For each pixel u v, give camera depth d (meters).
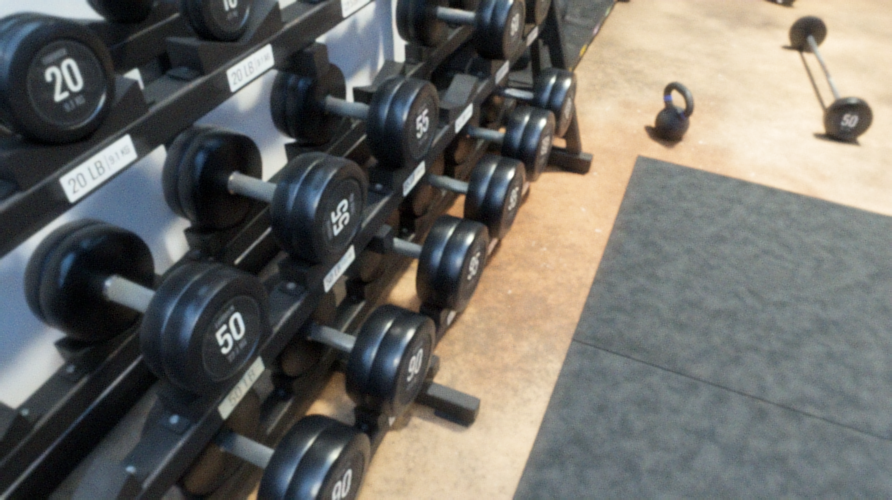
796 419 1.436
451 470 1.342
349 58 1.949
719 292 1.757
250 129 1.589
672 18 3.385
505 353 1.591
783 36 3.232
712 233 1.958
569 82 1.807
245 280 0.761
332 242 0.944
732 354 1.585
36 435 0.773
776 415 1.444
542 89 1.814
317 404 1.467
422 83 1.109
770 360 1.570
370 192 1.162
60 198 0.615
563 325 1.665
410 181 1.229
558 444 1.386
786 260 1.864
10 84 0.530
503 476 1.333
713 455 1.365
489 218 1.453
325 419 0.970
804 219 2.019
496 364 1.564
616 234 1.948
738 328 1.653
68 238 0.780
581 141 2.182
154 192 1.338
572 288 1.772
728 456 1.363
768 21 3.393
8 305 1.076
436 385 1.434
